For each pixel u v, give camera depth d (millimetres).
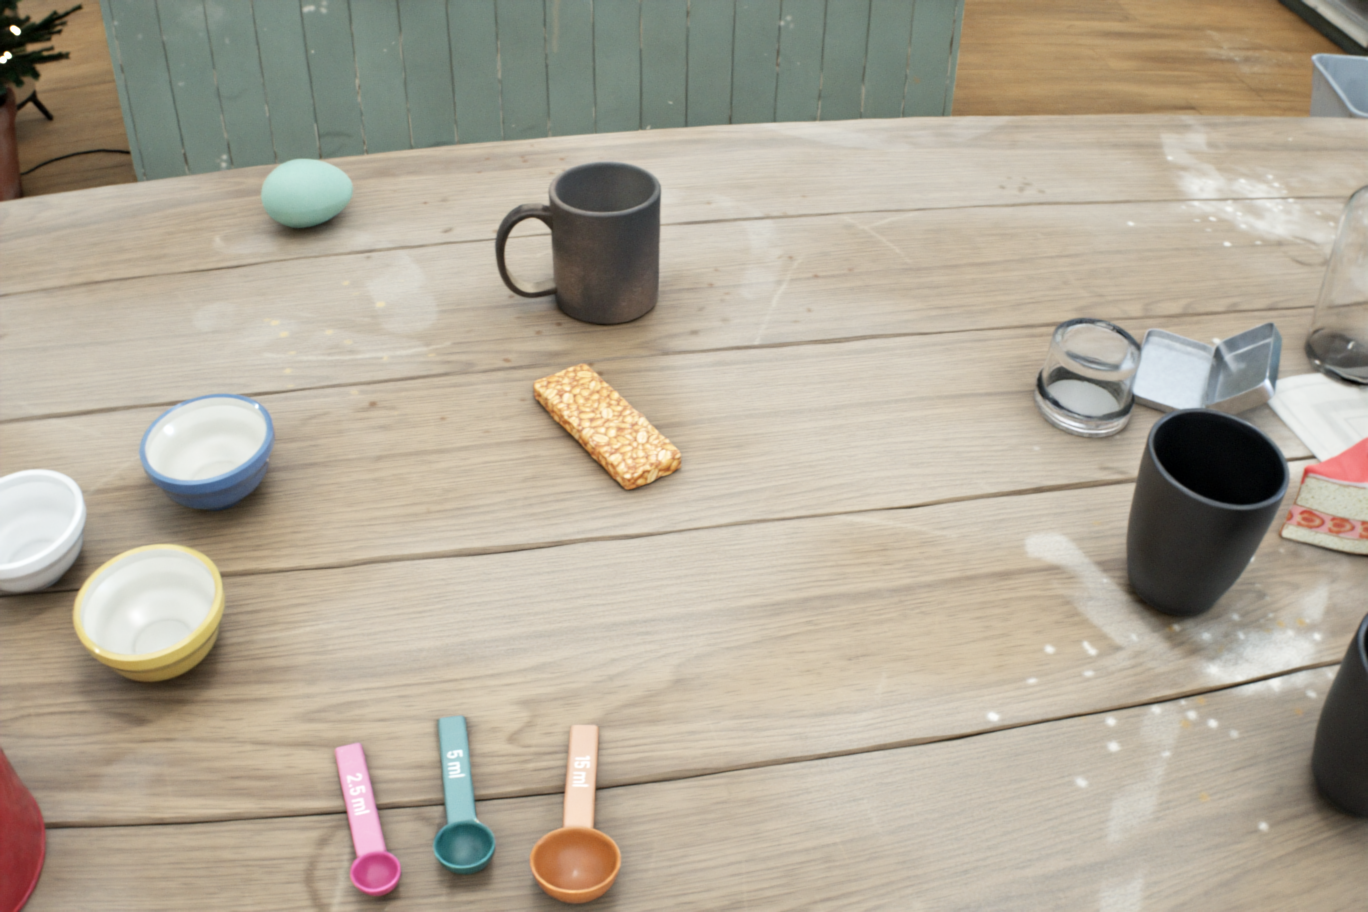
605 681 702
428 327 956
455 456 845
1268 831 613
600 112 2565
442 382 905
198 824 624
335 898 594
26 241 1071
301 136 2492
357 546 781
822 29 2508
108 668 702
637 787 649
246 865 606
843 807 638
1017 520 798
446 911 591
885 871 608
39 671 697
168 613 721
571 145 1178
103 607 700
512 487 822
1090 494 816
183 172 2496
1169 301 990
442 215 1082
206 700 687
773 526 795
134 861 604
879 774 653
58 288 1012
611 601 748
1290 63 3425
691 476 830
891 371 915
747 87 2574
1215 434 715
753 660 714
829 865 612
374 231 1063
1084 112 3064
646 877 608
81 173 2843
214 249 1048
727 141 1184
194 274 1019
